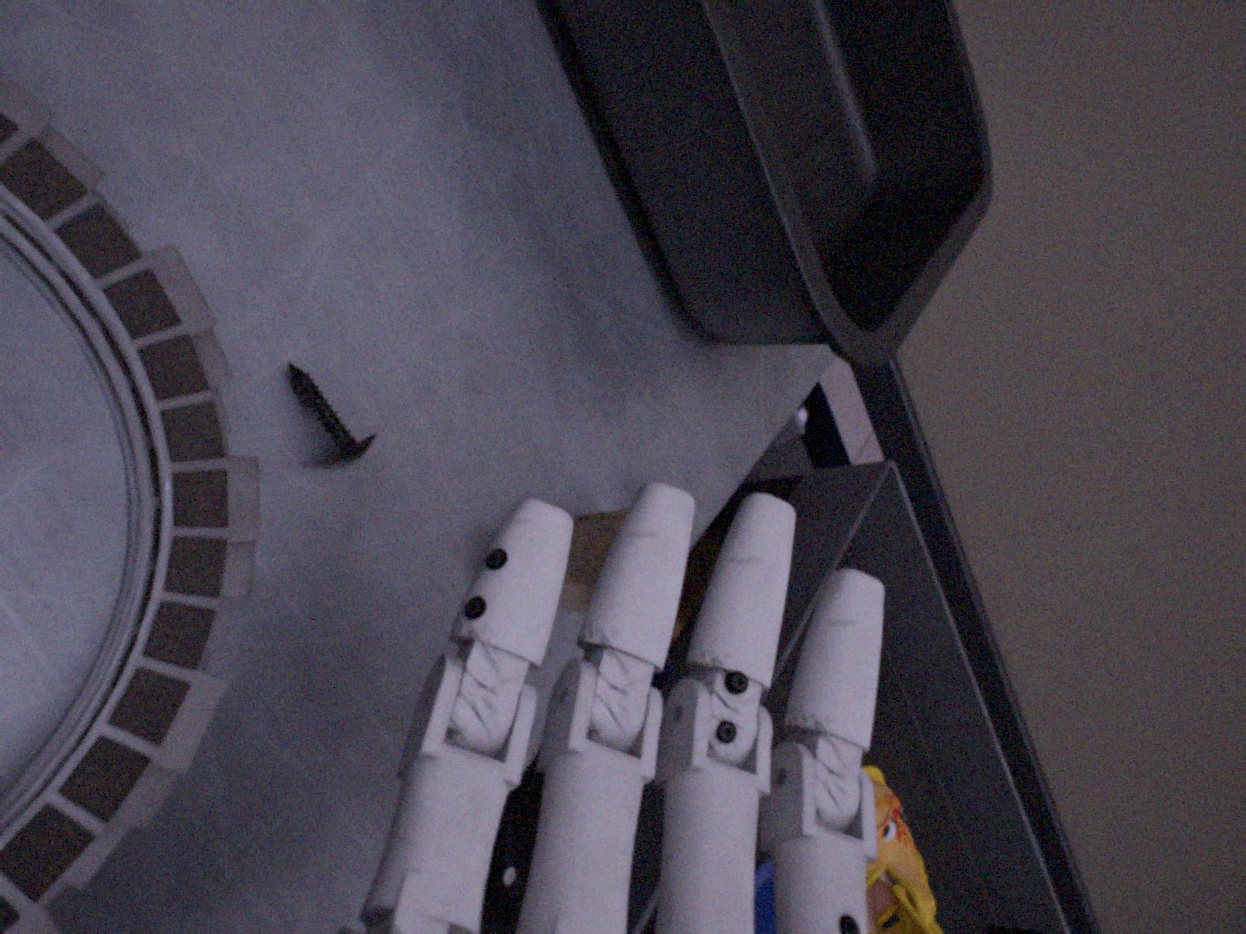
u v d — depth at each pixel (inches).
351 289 6.84
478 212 8.01
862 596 6.10
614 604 5.37
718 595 5.82
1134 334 16.81
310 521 6.30
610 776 4.86
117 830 4.82
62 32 5.49
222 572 5.17
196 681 5.00
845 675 5.83
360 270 6.93
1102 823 23.04
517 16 8.80
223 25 6.33
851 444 97.20
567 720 5.05
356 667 6.42
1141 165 15.42
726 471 10.61
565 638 8.11
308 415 6.40
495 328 7.97
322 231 6.71
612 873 4.57
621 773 4.90
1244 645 18.76
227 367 5.51
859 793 5.62
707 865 4.86
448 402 7.43
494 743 4.78
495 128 8.33
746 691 5.62
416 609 6.89
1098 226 16.21
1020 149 16.22
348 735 6.30
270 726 5.88
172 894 5.29
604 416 8.99
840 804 5.56
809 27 13.93
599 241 9.32
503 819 26.99
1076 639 20.71
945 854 22.16
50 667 4.97
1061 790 23.18
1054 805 23.58
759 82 12.21
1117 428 17.83
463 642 5.07
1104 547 19.23
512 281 8.22
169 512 5.01
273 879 5.76
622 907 4.53
